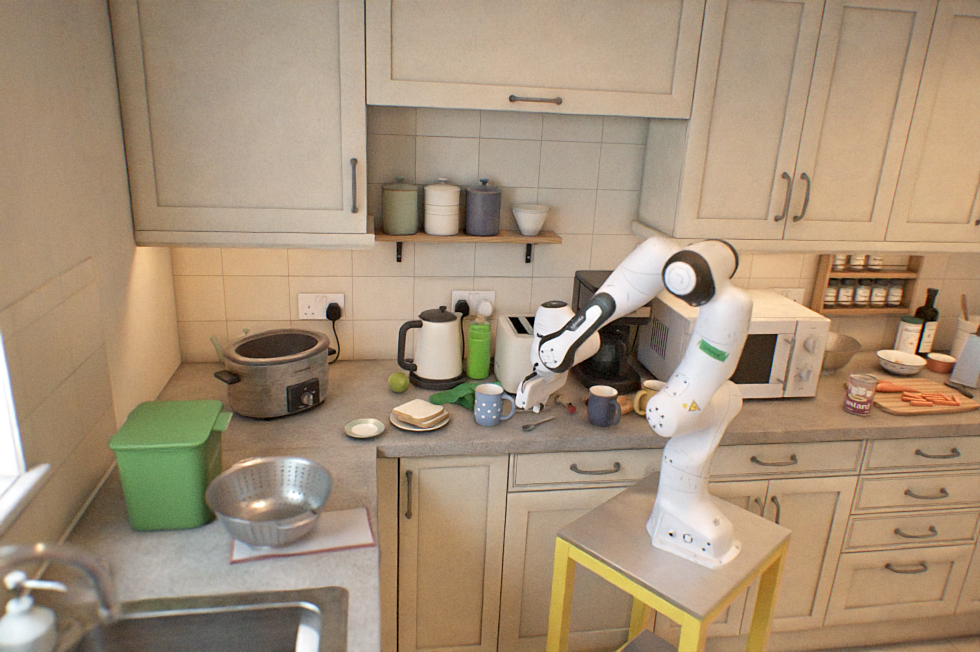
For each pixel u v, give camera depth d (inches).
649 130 88.29
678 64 74.92
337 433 72.32
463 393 82.16
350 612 47.60
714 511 63.84
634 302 62.24
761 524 68.69
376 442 70.86
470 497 76.21
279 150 71.34
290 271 87.38
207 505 55.85
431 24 69.93
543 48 72.42
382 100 71.15
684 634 57.59
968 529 89.65
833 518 85.36
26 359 48.26
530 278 92.89
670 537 64.47
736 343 57.63
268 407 73.37
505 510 77.71
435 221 83.90
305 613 48.19
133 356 70.95
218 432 58.74
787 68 77.34
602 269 94.18
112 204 65.47
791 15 75.56
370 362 91.70
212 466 56.76
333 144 72.01
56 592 48.11
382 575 77.15
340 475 64.47
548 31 71.97
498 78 72.63
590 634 84.74
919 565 90.59
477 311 92.58
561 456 76.17
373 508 59.61
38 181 50.87
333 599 48.60
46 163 52.15
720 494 81.27
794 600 88.92
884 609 91.63
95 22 61.71
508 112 85.62
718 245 58.54
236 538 51.77
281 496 58.13
